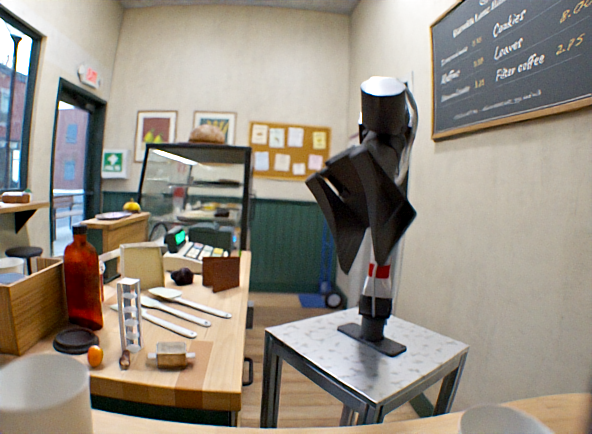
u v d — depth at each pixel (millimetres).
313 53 3546
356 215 414
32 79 2035
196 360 546
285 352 814
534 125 970
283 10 3453
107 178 3569
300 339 834
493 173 1237
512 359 1020
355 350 781
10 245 1950
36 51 2007
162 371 497
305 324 933
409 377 650
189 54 3455
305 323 941
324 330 897
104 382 450
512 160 1109
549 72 863
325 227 3692
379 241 336
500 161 1187
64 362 270
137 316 560
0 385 220
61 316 600
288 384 1984
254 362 2238
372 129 401
